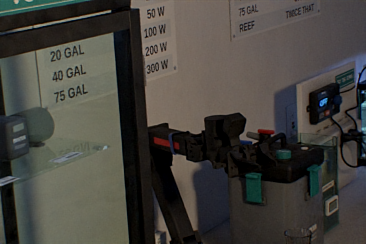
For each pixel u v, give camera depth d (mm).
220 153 2075
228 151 2054
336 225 2742
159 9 2440
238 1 2780
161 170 2366
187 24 2568
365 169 3277
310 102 2805
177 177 2598
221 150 2076
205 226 2751
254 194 2363
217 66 2724
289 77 3121
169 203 2339
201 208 2722
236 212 2431
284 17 3038
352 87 3067
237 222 2437
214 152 2095
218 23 2706
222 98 2765
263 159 2029
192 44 2599
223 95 2768
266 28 2942
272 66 3012
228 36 2760
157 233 2423
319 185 2455
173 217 2329
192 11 2583
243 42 2839
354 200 2955
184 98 2590
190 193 2663
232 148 2032
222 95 2763
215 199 2785
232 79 2804
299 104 2778
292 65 3131
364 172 3243
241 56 2837
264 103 2990
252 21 2862
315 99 2793
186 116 2608
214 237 2699
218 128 2082
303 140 2806
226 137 2093
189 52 2590
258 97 2952
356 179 3169
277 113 3073
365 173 3231
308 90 2802
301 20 3155
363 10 3588
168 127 2389
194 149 2149
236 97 2835
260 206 2382
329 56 3371
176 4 2514
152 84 2454
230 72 2790
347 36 3487
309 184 2403
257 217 2396
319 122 2822
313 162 2407
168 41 2489
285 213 2345
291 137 3164
